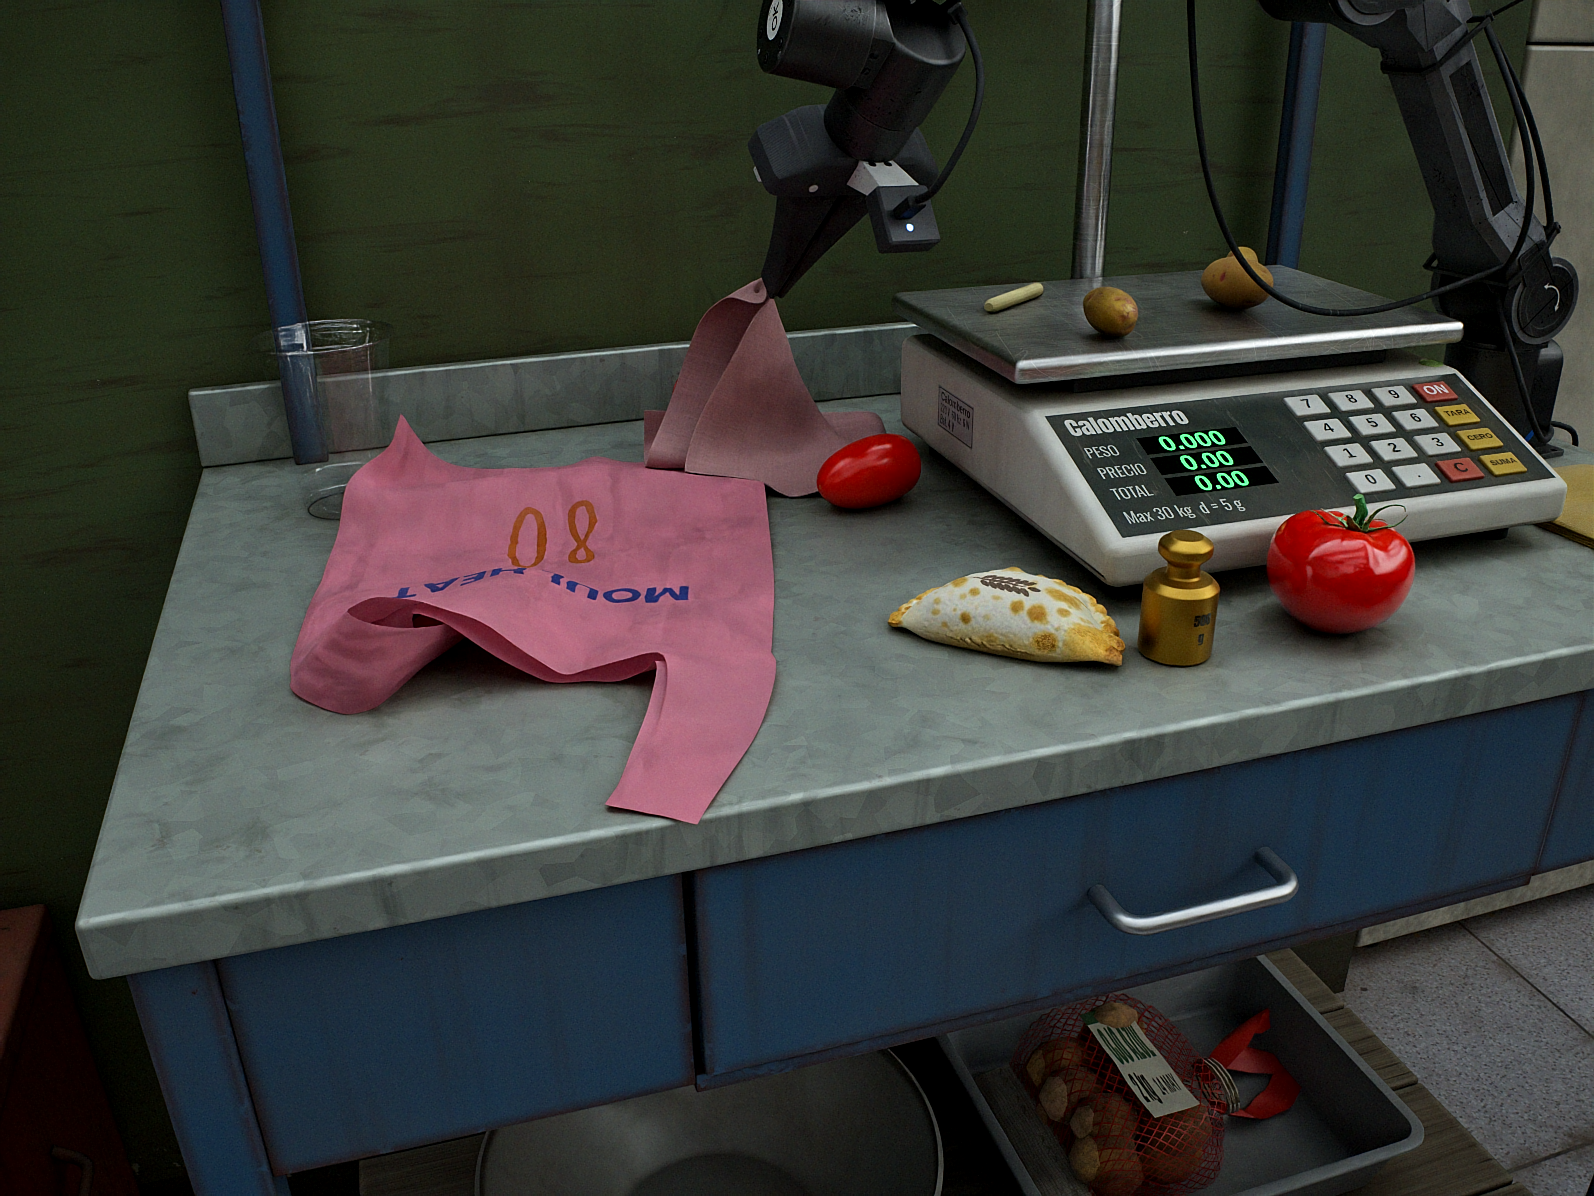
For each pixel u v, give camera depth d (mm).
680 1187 1172
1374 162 1229
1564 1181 1416
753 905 620
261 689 687
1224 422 823
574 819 577
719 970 630
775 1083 1216
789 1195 1163
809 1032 663
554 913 596
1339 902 745
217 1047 567
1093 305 841
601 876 576
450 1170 1193
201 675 702
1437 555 824
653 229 1059
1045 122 1119
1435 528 797
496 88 982
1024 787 627
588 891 597
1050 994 704
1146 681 682
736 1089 1222
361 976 579
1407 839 741
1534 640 717
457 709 666
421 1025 599
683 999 638
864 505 895
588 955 611
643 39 999
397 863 549
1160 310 921
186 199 949
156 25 899
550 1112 642
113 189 931
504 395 1057
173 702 675
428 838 565
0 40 873
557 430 1079
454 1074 616
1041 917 679
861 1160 1140
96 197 930
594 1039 632
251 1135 591
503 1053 619
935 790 612
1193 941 721
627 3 985
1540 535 852
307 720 657
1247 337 850
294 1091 593
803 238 864
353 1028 589
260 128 910
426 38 954
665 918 616
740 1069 660
